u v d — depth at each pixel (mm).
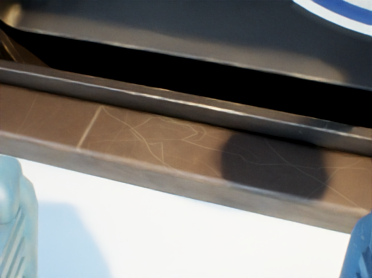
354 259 144
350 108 393
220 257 304
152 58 411
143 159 300
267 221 307
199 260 305
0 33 330
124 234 316
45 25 328
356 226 145
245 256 302
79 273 312
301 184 284
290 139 296
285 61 297
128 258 311
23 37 359
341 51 293
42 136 314
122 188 325
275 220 307
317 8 275
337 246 297
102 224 320
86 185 329
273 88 400
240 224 309
